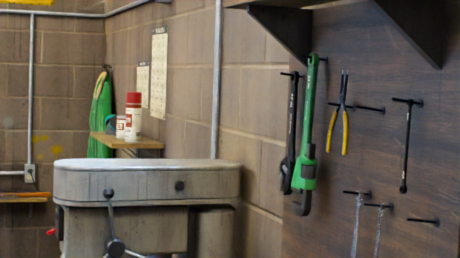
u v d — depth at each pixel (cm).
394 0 122.1
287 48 174.5
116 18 429.9
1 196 429.7
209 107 258.1
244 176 224.3
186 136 285.4
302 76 179.7
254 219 215.9
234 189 216.5
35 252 463.9
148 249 211.4
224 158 242.2
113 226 201.9
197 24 273.0
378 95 146.2
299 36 174.5
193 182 211.2
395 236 139.7
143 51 359.6
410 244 134.8
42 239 464.6
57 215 206.2
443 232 125.2
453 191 122.7
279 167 183.9
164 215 212.1
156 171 207.1
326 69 168.1
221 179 214.2
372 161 148.2
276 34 172.6
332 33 165.4
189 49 282.8
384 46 144.2
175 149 300.9
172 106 306.8
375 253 141.1
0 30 446.2
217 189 214.0
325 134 168.3
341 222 160.4
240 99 228.2
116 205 204.0
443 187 125.4
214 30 253.7
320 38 171.1
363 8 152.1
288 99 188.3
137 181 205.4
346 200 158.4
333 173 164.3
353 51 156.1
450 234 123.3
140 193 206.0
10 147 453.8
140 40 366.5
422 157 131.5
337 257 162.0
